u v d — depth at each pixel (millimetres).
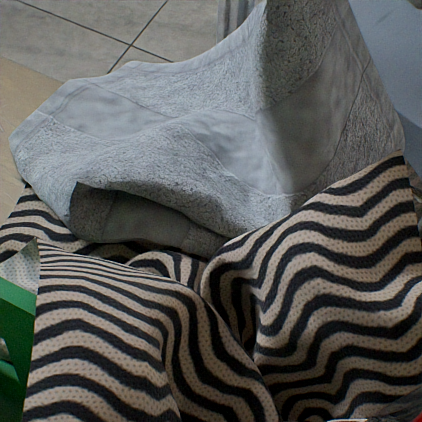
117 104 541
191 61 570
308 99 399
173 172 447
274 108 406
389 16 1505
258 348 398
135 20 1830
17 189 512
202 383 386
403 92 1415
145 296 360
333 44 401
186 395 383
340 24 402
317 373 389
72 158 493
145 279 374
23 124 530
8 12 1837
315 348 373
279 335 381
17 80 555
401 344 356
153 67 590
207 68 550
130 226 449
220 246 450
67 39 1799
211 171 466
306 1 379
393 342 356
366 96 440
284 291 375
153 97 558
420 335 355
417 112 1394
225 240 451
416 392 363
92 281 359
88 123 530
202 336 389
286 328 377
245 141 490
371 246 374
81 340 327
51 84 554
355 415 376
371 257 372
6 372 415
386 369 359
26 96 548
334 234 372
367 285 366
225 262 410
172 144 467
